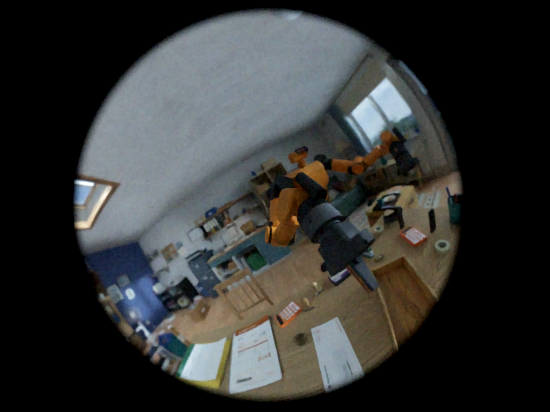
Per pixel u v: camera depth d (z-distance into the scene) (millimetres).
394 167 1640
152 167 1181
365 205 2149
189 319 1616
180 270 2673
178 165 1554
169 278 2615
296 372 158
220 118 1282
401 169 359
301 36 540
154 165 1183
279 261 2376
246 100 1220
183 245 2705
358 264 154
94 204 750
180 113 862
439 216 232
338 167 710
